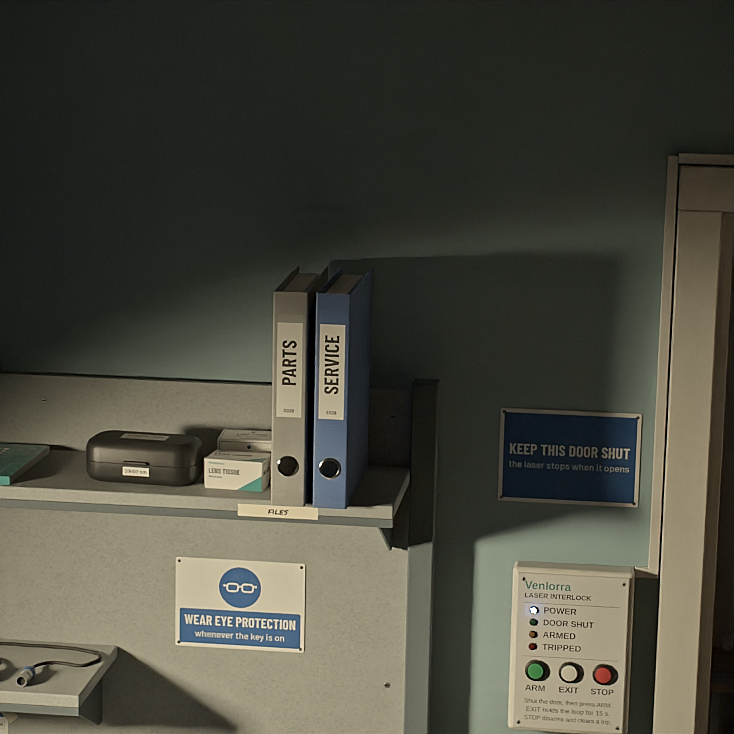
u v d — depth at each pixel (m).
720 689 6.099
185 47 3.359
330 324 3.089
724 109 3.276
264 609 3.471
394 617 3.449
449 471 3.432
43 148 3.417
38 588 3.514
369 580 3.443
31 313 3.469
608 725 3.425
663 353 3.343
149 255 3.427
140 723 3.536
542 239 3.346
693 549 3.391
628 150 3.305
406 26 3.312
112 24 3.367
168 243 3.420
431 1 3.300
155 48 3.365
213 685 3.508
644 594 3.430
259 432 3.372
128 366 3.465
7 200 3.439
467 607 3.470
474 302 3.378
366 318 3.289
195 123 3.379
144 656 3.513
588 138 3.309
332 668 3.478
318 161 3.367
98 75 3.384
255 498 3.188
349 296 3.079
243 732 3.517
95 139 3.404
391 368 3.413
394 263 3.382
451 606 3.473
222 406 3.420
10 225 3.446
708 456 3.361
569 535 3.428
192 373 3.454
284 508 3.177
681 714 3.442
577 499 3.413
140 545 3.479
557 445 3.401
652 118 3.292
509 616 3.464
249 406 3.415
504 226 3.350
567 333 3.369
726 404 6.303
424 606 3.416
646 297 3.343
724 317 3.376
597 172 3.317
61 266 3.448
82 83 3.390
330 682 3.482
